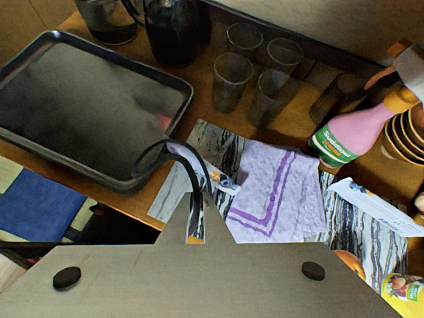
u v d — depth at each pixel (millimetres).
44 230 1029
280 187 355
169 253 65
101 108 400
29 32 800
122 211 348
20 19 752
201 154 398
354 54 411
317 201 367
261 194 346
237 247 70
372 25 361
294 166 370
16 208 1051
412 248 374
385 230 378
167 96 427
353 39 390
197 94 457
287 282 54
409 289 299
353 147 344
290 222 333
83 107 397
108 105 404
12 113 377
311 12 380
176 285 52
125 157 367
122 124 391
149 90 428
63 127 377
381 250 363
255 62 516
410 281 307
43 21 710
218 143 411
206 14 449
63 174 361
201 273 57
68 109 392
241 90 474
